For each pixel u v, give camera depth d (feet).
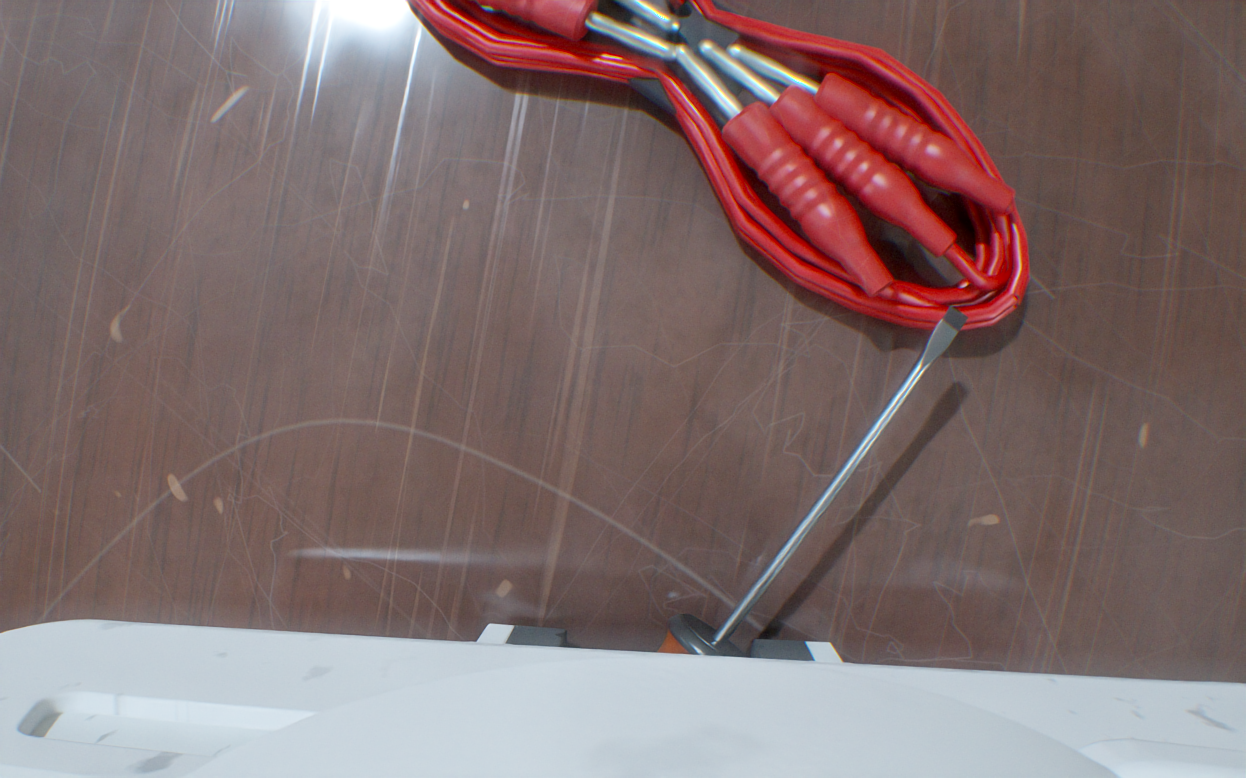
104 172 0.678
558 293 0.631
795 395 0.611
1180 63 0.513
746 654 0.643
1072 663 0.598
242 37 0.642
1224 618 0.568
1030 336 0.572
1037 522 0.590
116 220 0.682
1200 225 0.531
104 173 0.678
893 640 0.622
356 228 0.649
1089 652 0.594
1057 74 0.536
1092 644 0.593
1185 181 0.528
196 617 0.716
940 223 0.524
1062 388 0.572
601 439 0.640
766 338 0.609
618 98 0.601
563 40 0.577
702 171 0.599
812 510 0.561
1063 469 0.580
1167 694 0.396
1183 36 0.508
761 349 0.611
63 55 0.669
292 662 0.451
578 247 0.623
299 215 0.655
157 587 0.718
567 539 0.655
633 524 0.645
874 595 0.620
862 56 0.532
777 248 0.570
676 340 0.621
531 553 0.661
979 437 0.590
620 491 0.643
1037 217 0.557
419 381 0.658
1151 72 0.519
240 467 0.692
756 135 0.531
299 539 0.691
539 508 0.655
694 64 0.539
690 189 0.603
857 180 0.526
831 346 0.601
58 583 0.734
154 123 0.665
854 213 0.534
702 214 0.604
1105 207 0.545
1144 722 0.363
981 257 0.557
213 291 0.676
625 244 0.617
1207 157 0.521
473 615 0.675
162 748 0.372
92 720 0.400
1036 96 0.542
